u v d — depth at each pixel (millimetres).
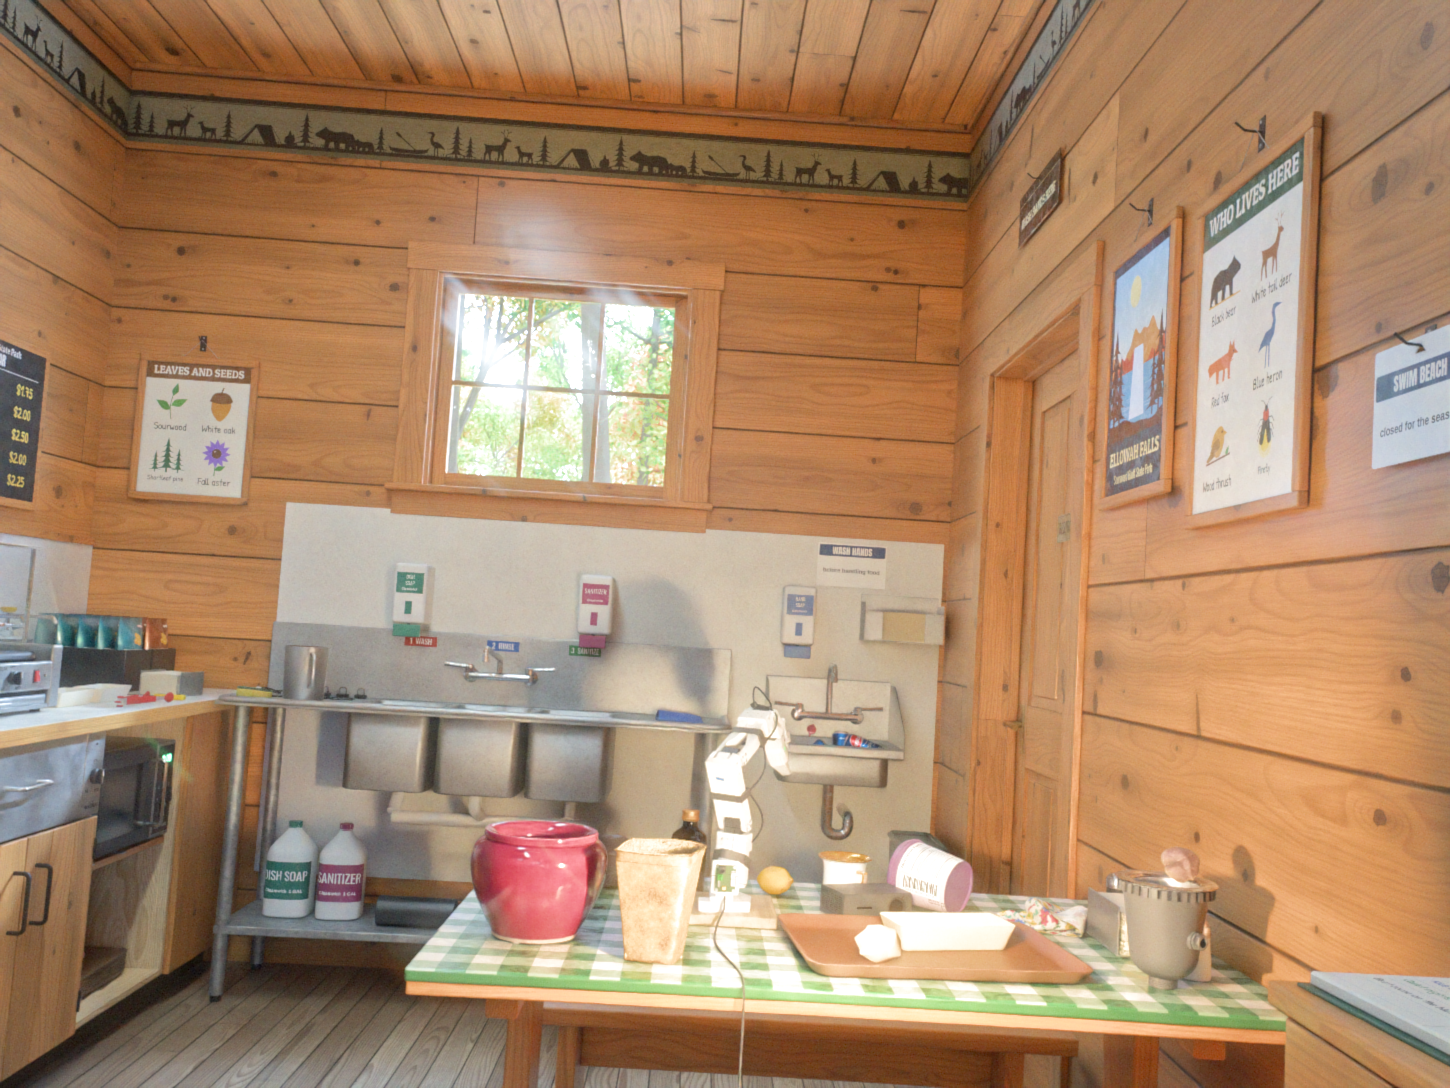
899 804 4318
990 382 3854
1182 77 2430
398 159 4422
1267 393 1935
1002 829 3749
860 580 4361
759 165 4459
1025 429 3827
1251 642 1966
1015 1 3612
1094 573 2761
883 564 4367
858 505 4392
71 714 3101
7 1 3648
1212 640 2113
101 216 4255
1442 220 1528
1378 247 1669
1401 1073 930
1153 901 1748
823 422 4408
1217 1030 1667
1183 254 2360
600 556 4343
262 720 4286
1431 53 1579
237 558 4319
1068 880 2760
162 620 4199
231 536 4323
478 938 1806
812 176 4462
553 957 1729
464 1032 3642
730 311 4423
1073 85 3194
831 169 4465
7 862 2788
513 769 3882
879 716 4302
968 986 1715
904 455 4408
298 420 4355
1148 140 2599
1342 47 1807
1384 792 1571
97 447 4322
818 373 4418
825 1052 2578
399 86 4420
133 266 4373
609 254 4404
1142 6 2698
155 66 4399
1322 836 1714
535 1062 1982
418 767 3868
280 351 4368
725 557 4355
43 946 2971
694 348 4393
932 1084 2577
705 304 4404
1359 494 1674
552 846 1776
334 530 4322
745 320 4423
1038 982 1748
